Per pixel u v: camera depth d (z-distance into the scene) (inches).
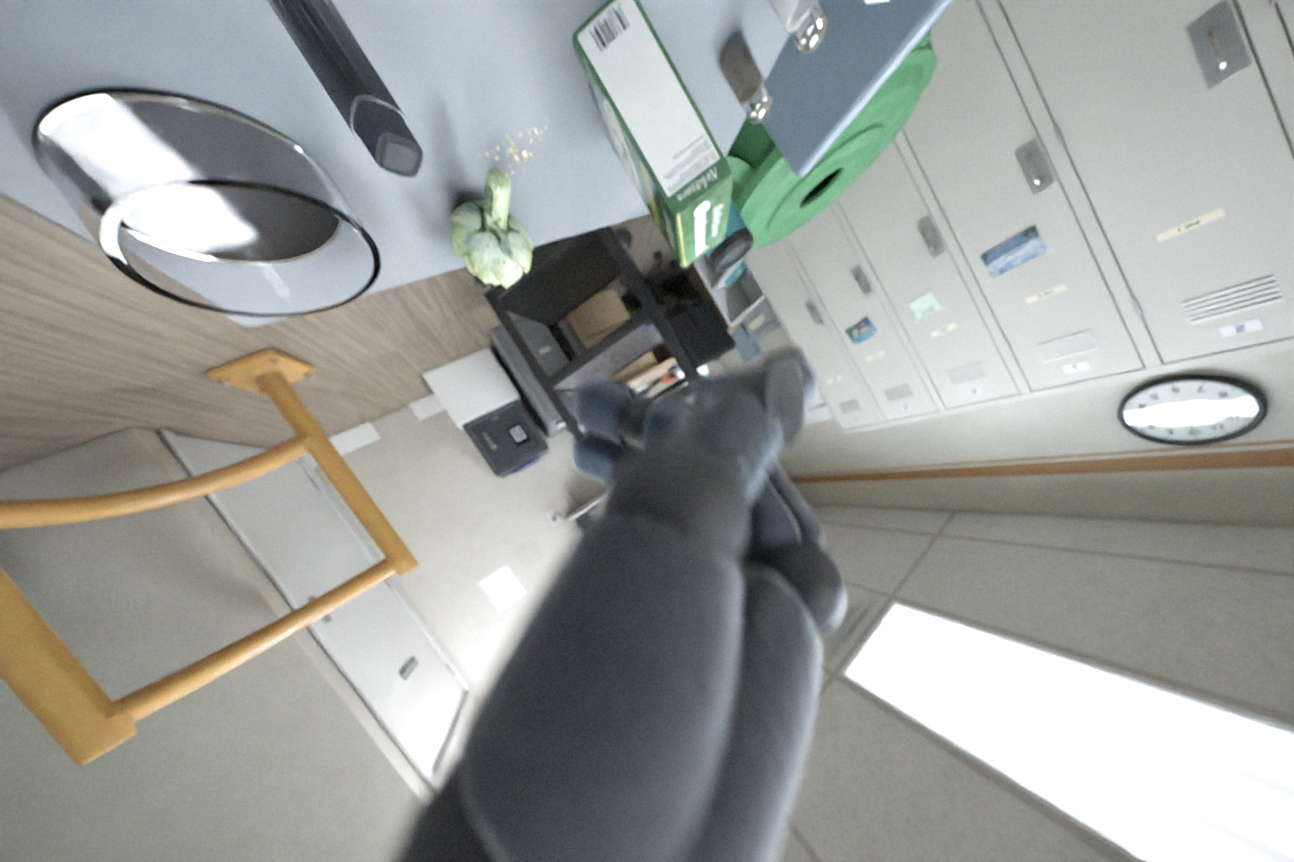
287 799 50.07
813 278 70.16
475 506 94.15
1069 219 40.63
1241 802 31.94
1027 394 52.40
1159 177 34.79
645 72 11.41
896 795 45.29
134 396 45.26
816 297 71.82
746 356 111.38
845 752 52.90
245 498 59.86
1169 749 36.81
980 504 81.47
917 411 67.49
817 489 127.59
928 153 47.19
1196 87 31.12
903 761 48.07
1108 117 35.28
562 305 72.95
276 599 53.81
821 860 43.67
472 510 93.74
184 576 49.29
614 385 3.63
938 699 52.58
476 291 64.49
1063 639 50.63
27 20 6.48
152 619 47.59
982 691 50.45
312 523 71.61
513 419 87.72
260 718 50.18
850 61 18.67
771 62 17.45
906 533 89.88
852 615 76.30
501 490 97.18
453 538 91.14
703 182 11.79
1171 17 30.41
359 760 53.59
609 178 18.53
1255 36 28.24
